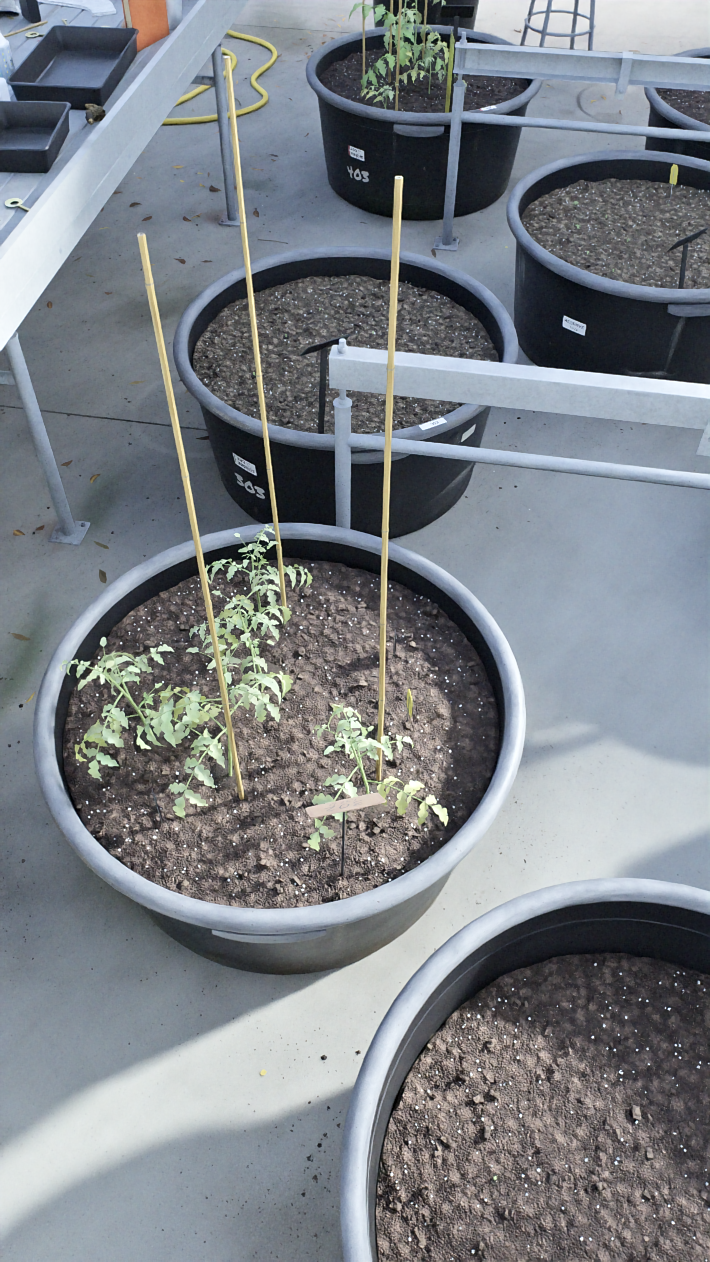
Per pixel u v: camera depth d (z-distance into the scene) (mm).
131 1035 1598
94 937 1705
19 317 1740
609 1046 1385
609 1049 1380
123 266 3159
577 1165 1286
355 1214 1108
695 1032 1400
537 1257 1221
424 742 1601
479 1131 1311
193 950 1669
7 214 1840
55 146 1974
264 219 3368
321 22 4599
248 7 4722
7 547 2325
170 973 1665
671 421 1761
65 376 2769
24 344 2870
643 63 2766
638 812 1875
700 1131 1312
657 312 2460
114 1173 1468
